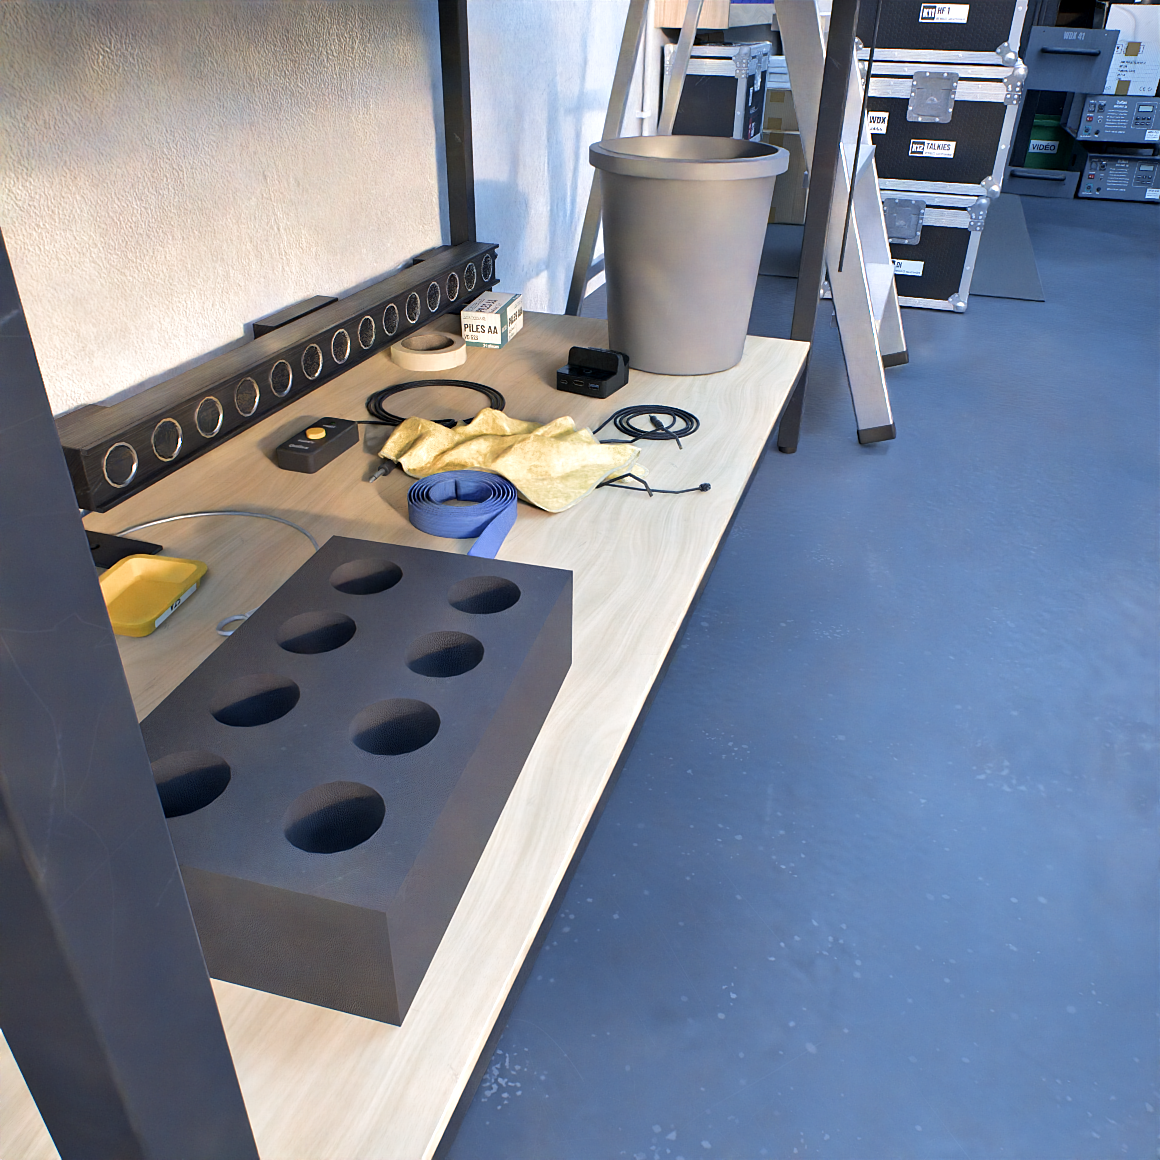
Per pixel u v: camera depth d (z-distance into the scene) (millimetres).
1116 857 906
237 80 1174
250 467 1137
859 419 1713
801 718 1073
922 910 849
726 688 1118
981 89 2230
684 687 1118
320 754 578
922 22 2199
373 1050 513
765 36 4246
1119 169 3904
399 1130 478
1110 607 1282
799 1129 683
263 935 516
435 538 996
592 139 2393
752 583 1320
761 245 1392
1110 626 1243
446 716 610
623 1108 694
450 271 1492
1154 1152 673
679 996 772
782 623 1236
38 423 178
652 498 1084
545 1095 701
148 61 1040
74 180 977
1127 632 1231
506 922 586
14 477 175
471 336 1529
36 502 180
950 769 1006
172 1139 259
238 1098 288
